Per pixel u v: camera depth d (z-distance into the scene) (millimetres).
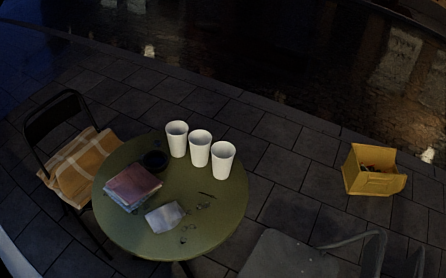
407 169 2228
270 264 1130
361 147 2029
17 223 1525
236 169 1147
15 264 789
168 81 2847
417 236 1738
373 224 1816
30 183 1785
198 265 1545
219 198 1039
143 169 1090
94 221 1664
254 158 2188
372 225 1810
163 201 1006
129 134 2256
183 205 1003
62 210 1680
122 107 2496
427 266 1545
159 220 934
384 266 1576
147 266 1503
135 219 940
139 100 2587
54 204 1701
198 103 2624
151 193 1015
